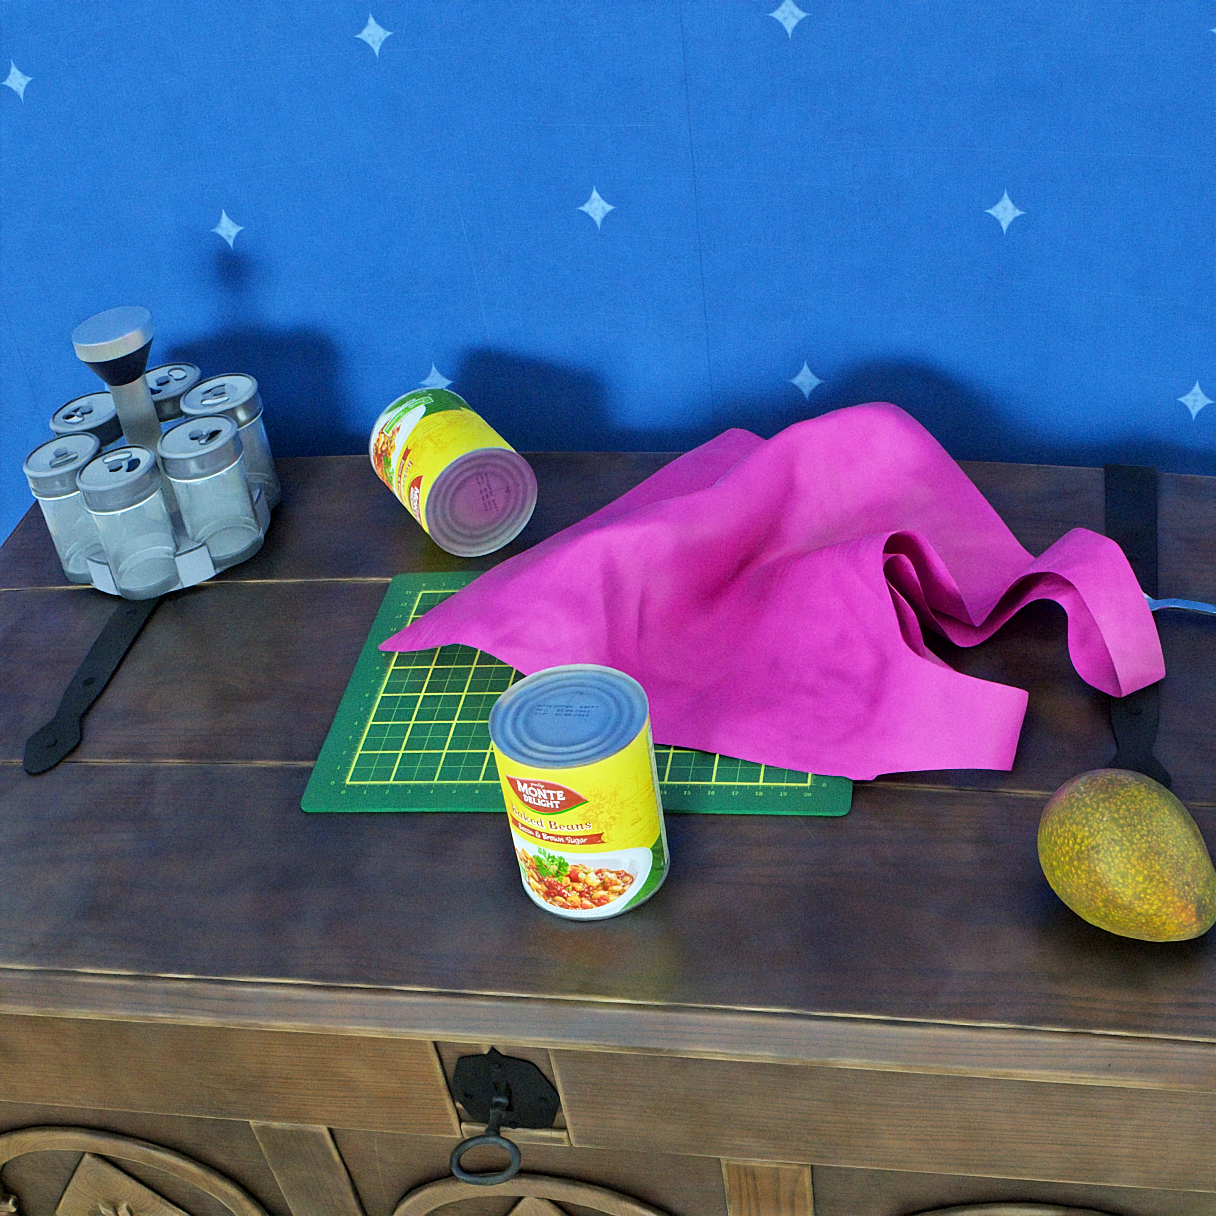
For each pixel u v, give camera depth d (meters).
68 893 0.892
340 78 0.982
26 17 0.943
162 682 1.004
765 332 1.115
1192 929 0.820
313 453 1.221
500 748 0.793
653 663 0.972
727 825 0.903
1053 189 1.009
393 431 1.050
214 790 0.938
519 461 1.036
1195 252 1.031
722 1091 0.877
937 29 0.932
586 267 1.085
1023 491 1.094
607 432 1.190
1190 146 0.973
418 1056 0.882
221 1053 0.899
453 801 0.919
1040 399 1.133
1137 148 0.979
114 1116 0.966
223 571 1.075
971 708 0.896
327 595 1.050
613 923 0.862
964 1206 0.935
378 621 1.024
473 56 0.967
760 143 1.004
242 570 1.074
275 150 1.024
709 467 1.105
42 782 0.952
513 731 0.804
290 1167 0.978
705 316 1.109
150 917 0.878
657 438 1.190
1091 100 0.958
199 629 1.036
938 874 0.877
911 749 0.896
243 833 0.915
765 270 1.077
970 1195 0.931
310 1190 0.995
